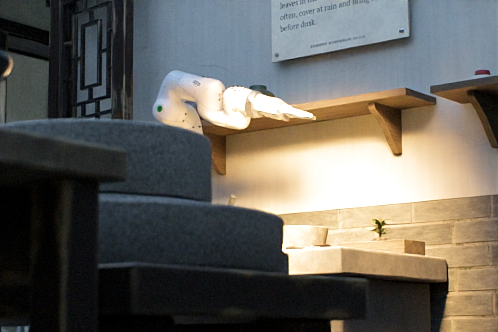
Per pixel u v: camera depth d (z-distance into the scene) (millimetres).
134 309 1085
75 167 1000
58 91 4220
